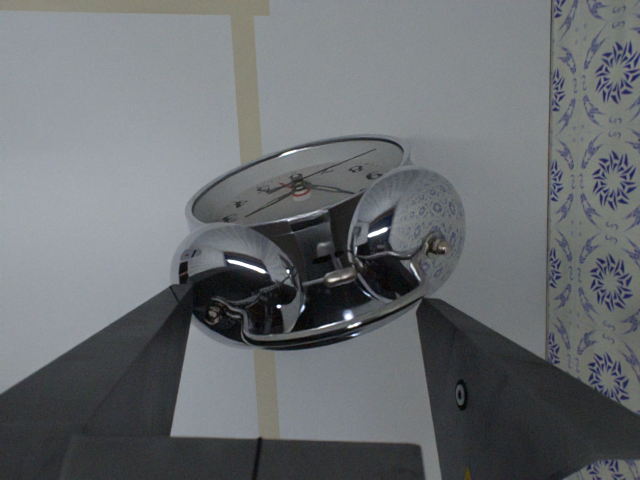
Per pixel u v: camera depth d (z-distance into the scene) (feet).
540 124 1.363
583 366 1.290
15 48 1.118
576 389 0.345
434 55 1.290
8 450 0.240
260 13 1.202
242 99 1.215
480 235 1.366
